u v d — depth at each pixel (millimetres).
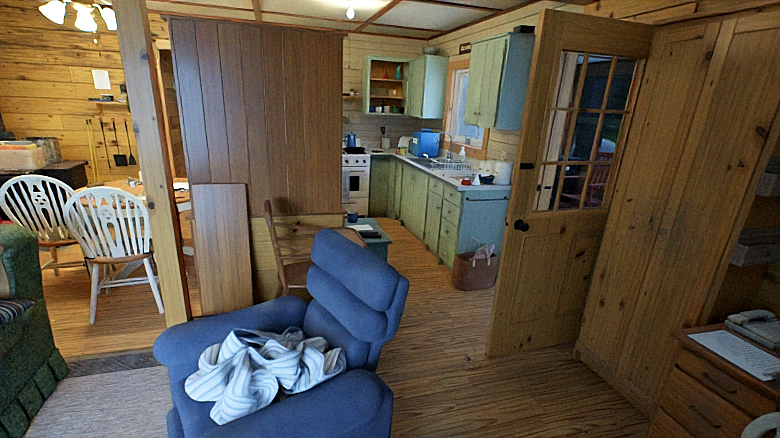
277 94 2160
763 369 1295
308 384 1309
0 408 1657
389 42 5052
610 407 2092
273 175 2303
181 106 2045
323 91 2225
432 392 2136
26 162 3515
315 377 1320
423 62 4569
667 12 2037
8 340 1673
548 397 2142
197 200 2188
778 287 1654
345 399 1293
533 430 1917
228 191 2227
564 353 2537
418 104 4792
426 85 4620
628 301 2036
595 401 2130
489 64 3138
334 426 1247
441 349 2514
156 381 2106
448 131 4758
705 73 1623
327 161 2369
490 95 3146
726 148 1566
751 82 1473
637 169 1956
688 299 1741
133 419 1857
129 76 1898
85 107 4342
